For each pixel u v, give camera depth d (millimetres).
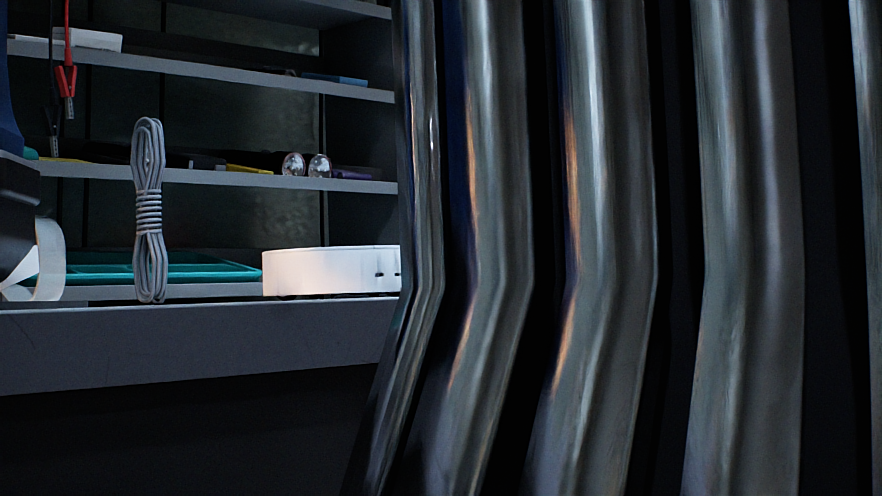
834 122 233
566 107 250
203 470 446
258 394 469
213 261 1357
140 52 1339
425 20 286
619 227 242
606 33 243
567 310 248
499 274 263
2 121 531
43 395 395
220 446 453
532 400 273
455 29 272
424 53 286
